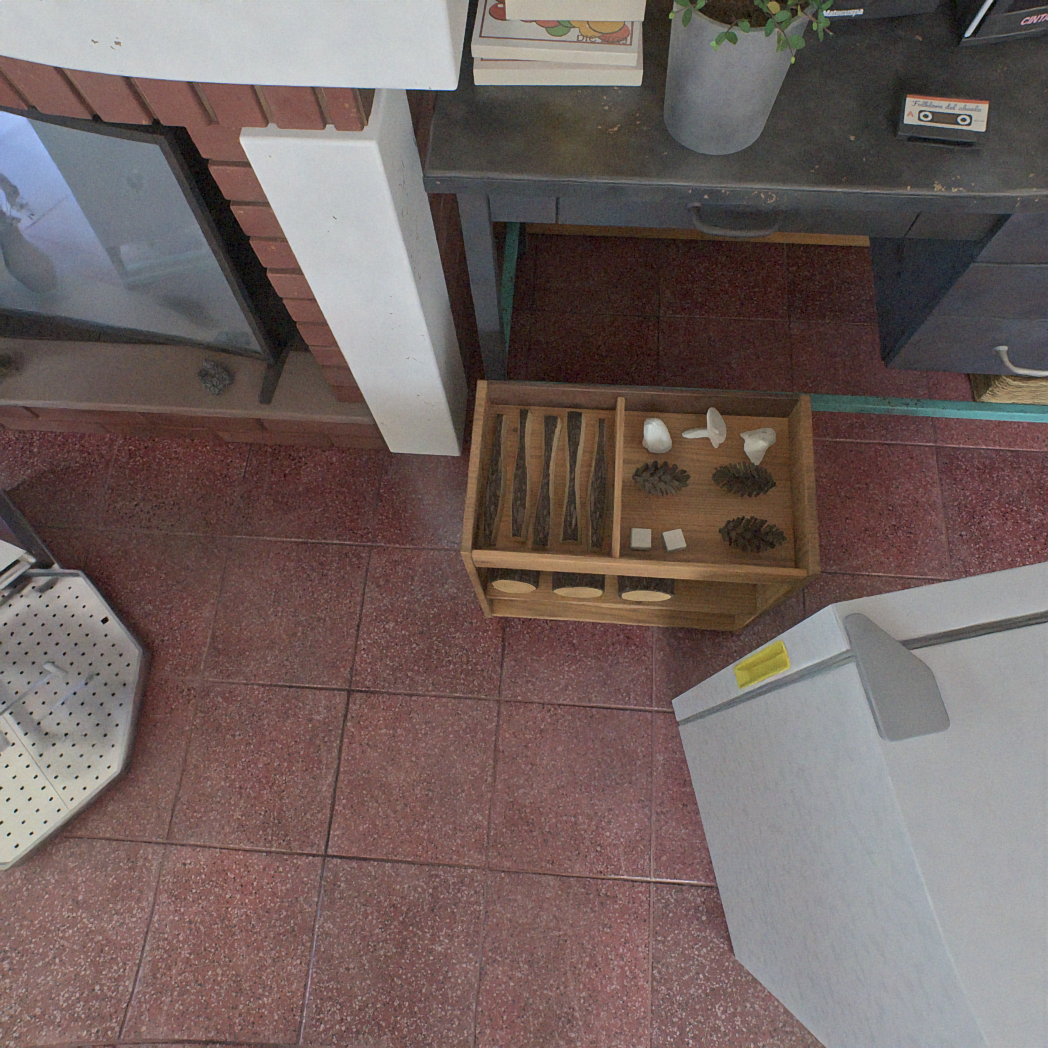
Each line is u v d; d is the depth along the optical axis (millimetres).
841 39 930
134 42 669
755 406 1153
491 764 1400
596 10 887
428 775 1396
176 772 1409
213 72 687
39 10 661
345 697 1447
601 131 891
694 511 1133
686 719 1387
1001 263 997
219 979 1294
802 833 803
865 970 697
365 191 884
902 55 918
